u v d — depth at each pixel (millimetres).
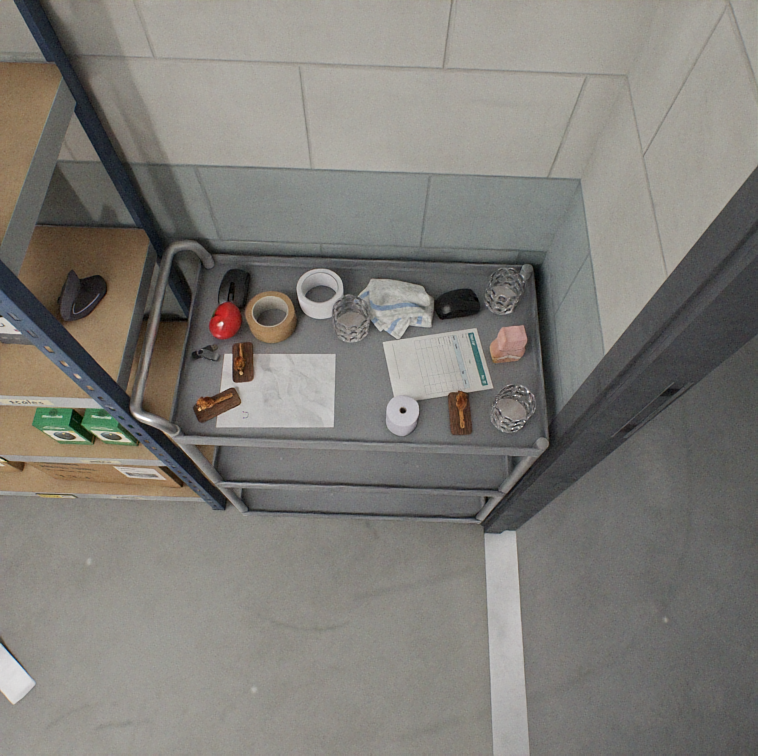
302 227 1289
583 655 1825
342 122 1029
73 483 1863
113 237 1275
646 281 835
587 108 987
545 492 1455
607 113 995
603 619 1869
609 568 1933
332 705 1757
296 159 1110
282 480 1522
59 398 1121
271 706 1753
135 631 1829
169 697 1757
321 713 1748
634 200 885
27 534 1942
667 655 1830
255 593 1881
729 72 650
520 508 1621
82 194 1214
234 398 1230
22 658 1793
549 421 1280
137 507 1985
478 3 833
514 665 1808
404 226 1276
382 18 857
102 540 1939
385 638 1834
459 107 993
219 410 1219
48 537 1939
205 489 1750
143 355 1174
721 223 634
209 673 1785
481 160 1098
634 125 894
